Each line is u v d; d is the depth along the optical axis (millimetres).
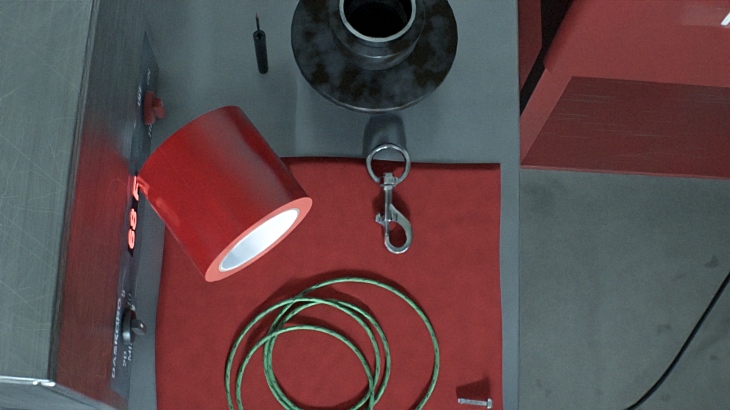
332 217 929
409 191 938
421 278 918
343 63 900
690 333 1831
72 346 662
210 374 887
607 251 1866
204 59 966
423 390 891
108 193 757
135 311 882
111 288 781
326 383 890
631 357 1815
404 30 860
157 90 956
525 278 1846
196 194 820
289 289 910
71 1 679
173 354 890
